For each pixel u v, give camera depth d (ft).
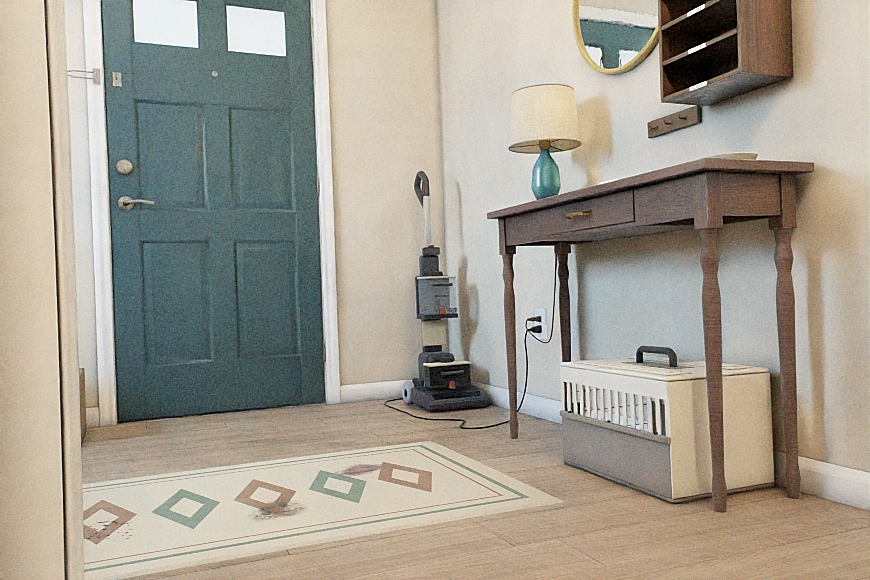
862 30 5.478
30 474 2.658
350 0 12.051
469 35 11.502
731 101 6.637
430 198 12.538
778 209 5.819
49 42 2.723
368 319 12.077
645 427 7.825
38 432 2.670
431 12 12.602
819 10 5.800
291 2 11.684
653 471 6.006
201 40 11.153
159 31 10.960
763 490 6.113
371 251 12.116
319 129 11.782
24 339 2.657
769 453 6.193
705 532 5.136
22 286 2.658
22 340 2.655
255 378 11.368
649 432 6.026
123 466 7.881
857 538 4.945
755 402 6.145
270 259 11.496
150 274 10.827
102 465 7.975
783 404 5.892
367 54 12.147
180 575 4.699
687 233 7.197
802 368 6.036
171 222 10.937
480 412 10.422
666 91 6.676
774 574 4.381
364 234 12.075
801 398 6.056
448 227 12.485
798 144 6.003
